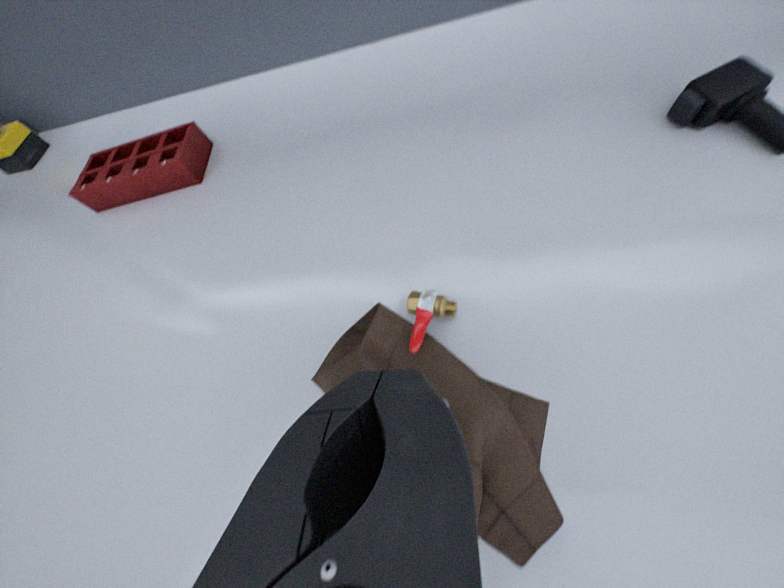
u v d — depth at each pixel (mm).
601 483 204
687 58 340
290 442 106
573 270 269
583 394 228
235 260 374
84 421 326
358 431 122
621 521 194
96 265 437
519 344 254
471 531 75
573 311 255
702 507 188
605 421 218
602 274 262
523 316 263
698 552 180
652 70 345
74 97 623
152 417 308
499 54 423
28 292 448
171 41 528
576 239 281
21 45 544
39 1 488
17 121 665
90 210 504
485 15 471
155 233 436
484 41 443
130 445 300
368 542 75
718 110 276
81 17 504
